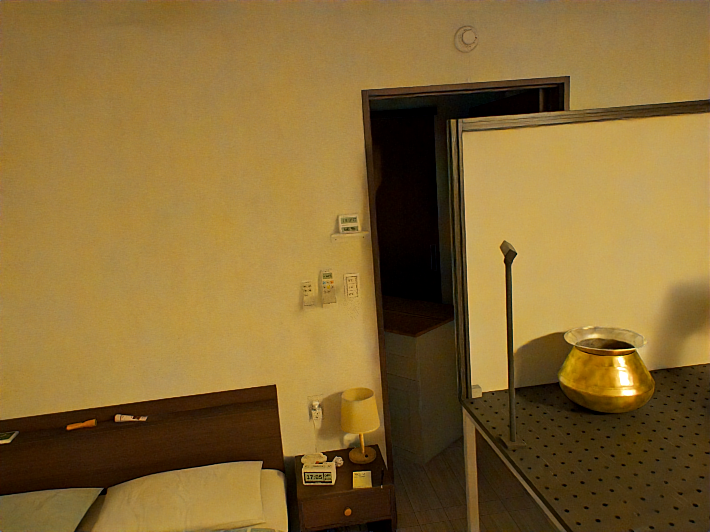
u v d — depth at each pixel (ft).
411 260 13.979
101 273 7.455
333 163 7.610
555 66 7.790
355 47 7.380
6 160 7.059
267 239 7.672
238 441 7.839
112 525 6.486
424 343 10.168
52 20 6.853
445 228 14.113
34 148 7.076
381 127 13.287
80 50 6.950
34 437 7.433
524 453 5.513
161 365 7.786
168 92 7.168
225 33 7.135
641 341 6.136
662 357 7.267
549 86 7.942
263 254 7.702
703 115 6.755
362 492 7.249
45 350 7.537
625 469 5.142
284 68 7.306
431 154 13.567
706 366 7.284
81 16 6.886
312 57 7.329
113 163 7.230
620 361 5.938
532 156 6.521
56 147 7.107
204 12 7.060
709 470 5.054
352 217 7.665
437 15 7.451
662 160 6.779
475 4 7.493
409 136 13.416
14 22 6.805
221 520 6.510
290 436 8.237
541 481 5.040
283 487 7.644
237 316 7.808
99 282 7.472
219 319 7.781
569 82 7.830
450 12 7.467
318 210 7.697
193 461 7.801
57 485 7.598
